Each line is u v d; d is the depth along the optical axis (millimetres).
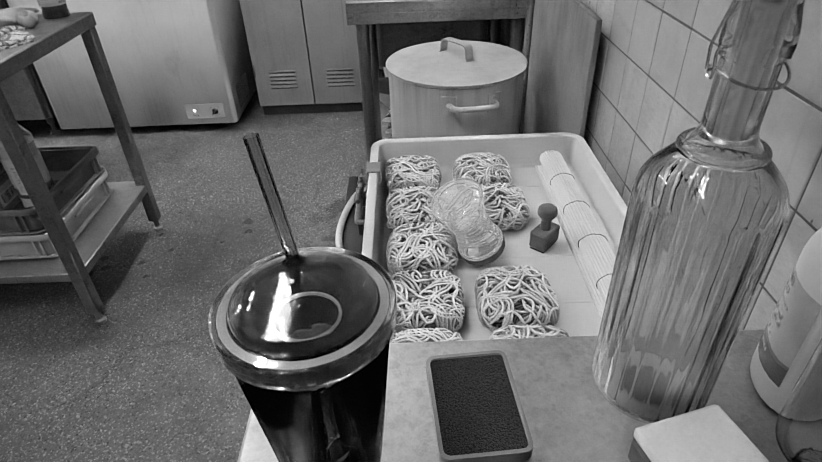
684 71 767
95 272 1875
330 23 2642
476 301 766
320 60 2743
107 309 1720
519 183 1075
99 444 1325
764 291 611
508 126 1314
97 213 1807
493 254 843
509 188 995
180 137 2746
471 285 833
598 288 788
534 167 1126
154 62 2580
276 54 2721
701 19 718
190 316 1682
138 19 2469
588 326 755
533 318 734
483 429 395
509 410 408
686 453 352
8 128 1293
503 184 990
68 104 2689
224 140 2700
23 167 1352
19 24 1532
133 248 1982
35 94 2631
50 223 1448
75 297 1772
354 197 1595
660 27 835
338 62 2750
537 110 1506
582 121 1133
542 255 885
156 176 2421
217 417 1378
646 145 903
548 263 870
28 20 1484
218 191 2296
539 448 394
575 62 1154
